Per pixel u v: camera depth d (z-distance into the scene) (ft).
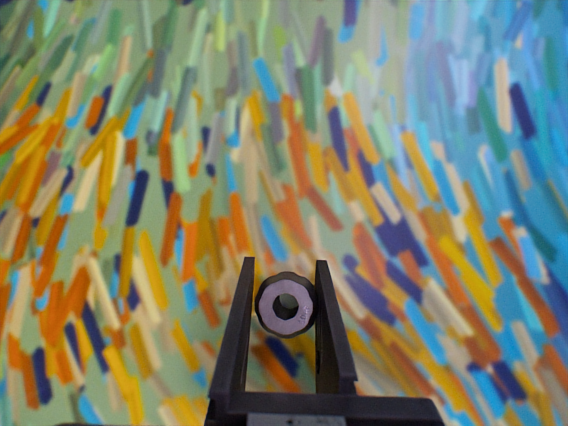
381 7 0.624
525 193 0.573
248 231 0.589
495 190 0.576
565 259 0.557
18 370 0.581
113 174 0.613
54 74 0.642
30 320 0.590
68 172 0.618
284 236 0.585
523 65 0.598
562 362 0.540
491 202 0.574
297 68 0.618
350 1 0.628
